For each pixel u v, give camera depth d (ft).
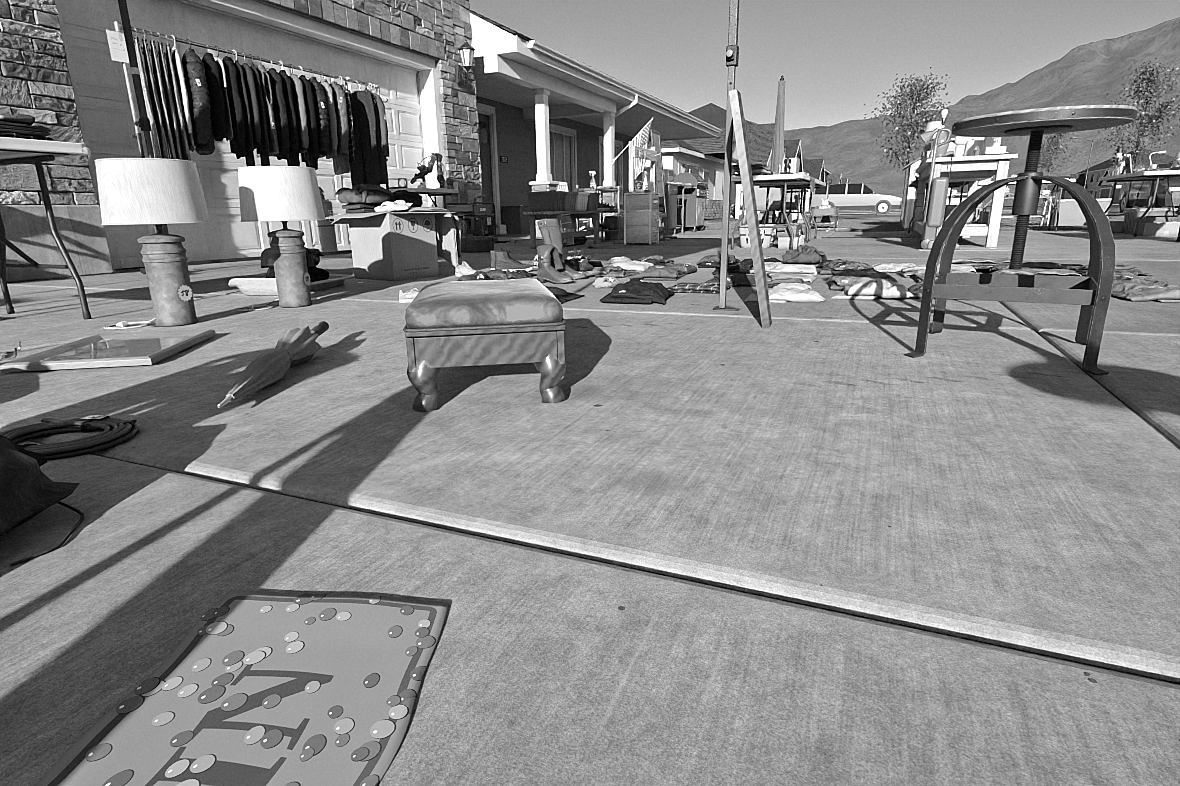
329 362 6.300
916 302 9.373
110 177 7.855
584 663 2.009
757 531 2.809
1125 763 1.609
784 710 1.803
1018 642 2.102
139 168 7.859
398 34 27.694
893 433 3.985
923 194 27.594
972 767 1.607
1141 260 15.214
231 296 11.992
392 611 2.278
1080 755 1.635
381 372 5.846
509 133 47.338
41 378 5.902
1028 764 1.612
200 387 5.457
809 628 2.153
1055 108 5.057
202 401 5.031
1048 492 3.125
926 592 2.339
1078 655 2.038
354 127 23.235
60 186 16.830
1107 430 3.955
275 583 2.489
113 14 18.612
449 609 2.300
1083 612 2.205
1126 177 26.859
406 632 2.161
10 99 15.724
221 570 2.590
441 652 2.074
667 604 2.301
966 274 6.702
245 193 9.550
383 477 3.482
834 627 2.155
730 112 8.402
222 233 22.360
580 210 27.311
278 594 2.397
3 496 2.767
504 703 1.852
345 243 27.541
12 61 15.663
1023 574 2.439
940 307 6.922
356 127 23.205
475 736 1.737
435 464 3.648
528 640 2.123
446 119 31.234
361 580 2.497
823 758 1.643
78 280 9.341
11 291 13.792
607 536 2.794
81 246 17.332
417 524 2.954
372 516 3.033
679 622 2.199
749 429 4.115
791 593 2.388
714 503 3.086
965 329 7.260
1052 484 3.213
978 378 5.202
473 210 29.259
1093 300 5.225
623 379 5.414
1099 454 3.582
